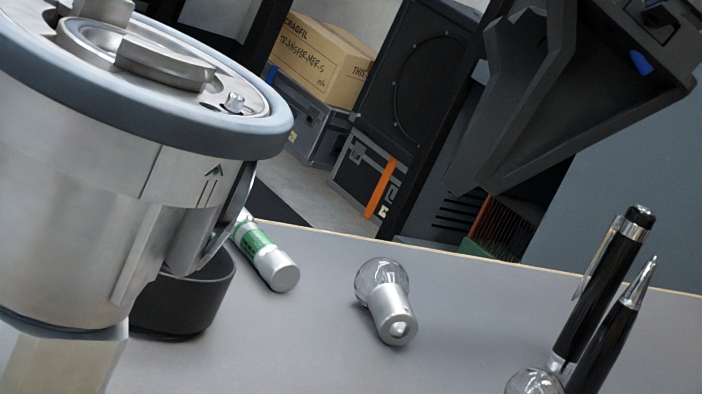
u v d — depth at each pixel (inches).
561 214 45.99
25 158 9.82
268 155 9.97
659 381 22.70
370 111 141.85
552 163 17.99
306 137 149.54
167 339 15.06
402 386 16.99
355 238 22.62
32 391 10.30
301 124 150.61
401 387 16.94
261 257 18.34
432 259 23.55
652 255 43.32
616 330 19.01
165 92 9.45
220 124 9.30
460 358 19.09
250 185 10.52
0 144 10.03
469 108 117.83
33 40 8.99
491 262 25.29
